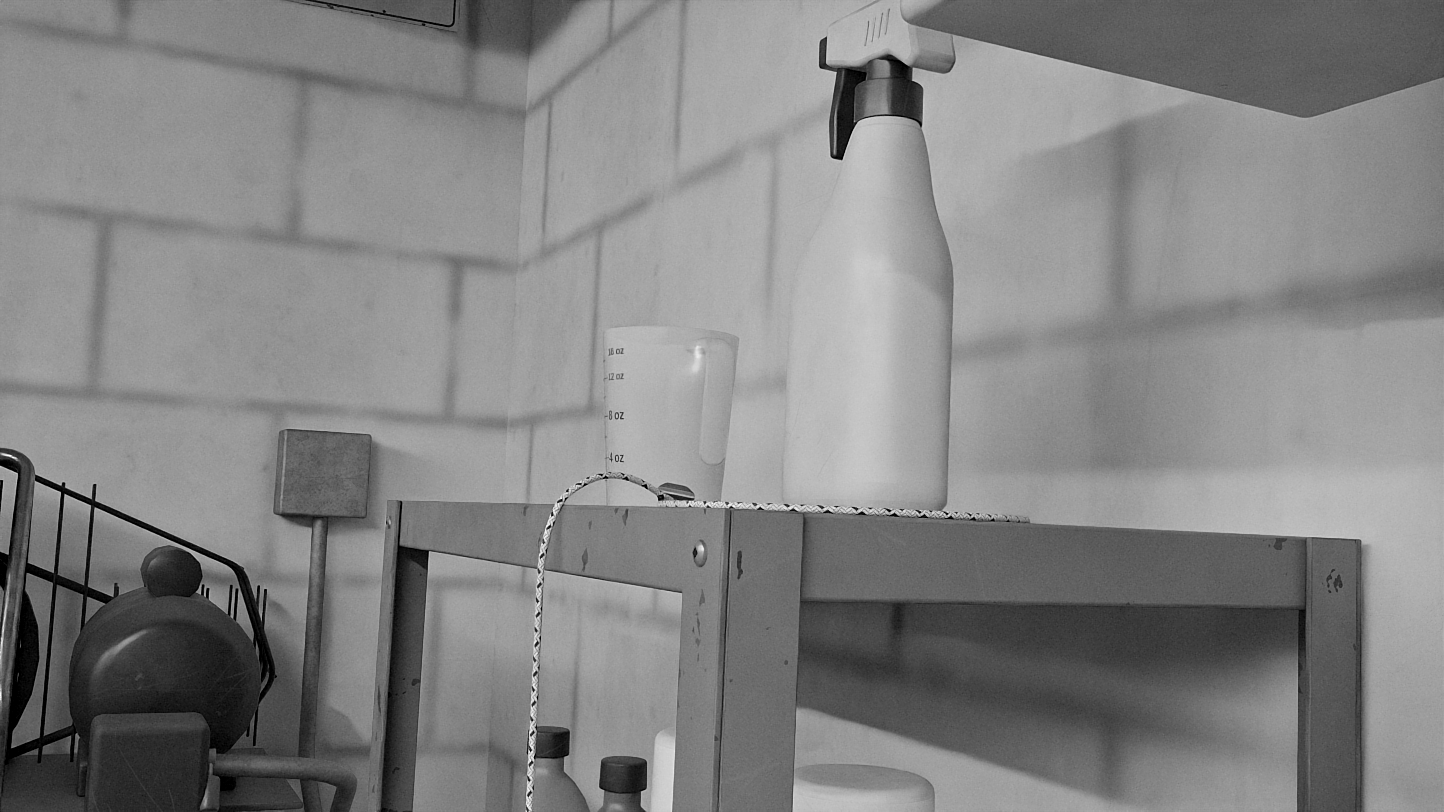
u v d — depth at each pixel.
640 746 1.242
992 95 0.825
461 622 1.672
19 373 1.474
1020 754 0.752
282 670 1.576
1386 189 0.566
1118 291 0.710
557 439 1.528
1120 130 0.718
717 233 1.176
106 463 1.507
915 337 0.601
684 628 0.449
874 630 0.898
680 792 0.441
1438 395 0.537
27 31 1.497
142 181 1.540
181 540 1.349
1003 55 0.818
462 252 1.700
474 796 1.667
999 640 0.777
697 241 1.214
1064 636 0.727
